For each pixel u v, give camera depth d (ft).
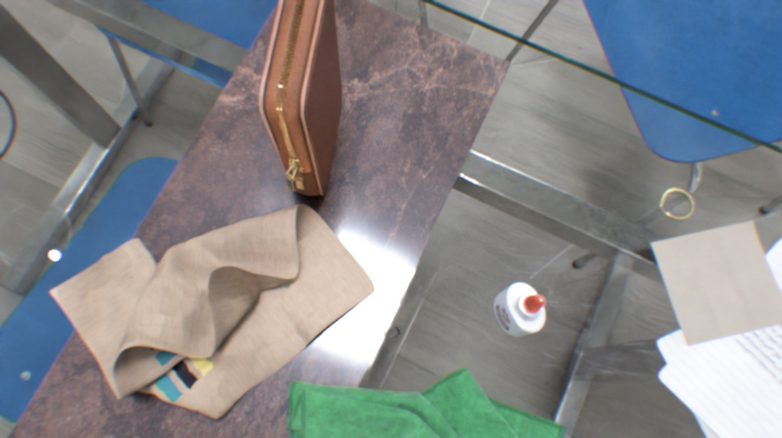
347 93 1.807
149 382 1.435
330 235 1.677
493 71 1.839
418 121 1.787
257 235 1.588
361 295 1.623
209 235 1.617
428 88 1.818
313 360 1.589
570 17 4.719
